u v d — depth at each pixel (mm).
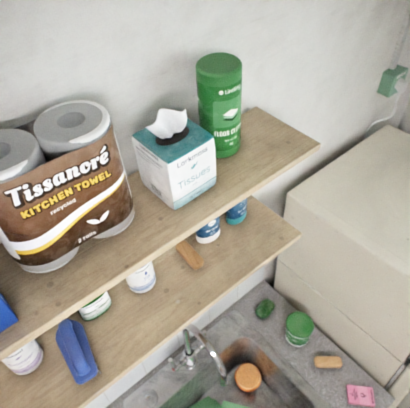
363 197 1295
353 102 1384
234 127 840
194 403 1600
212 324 1603
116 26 680
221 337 1563
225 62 773
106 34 677
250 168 865
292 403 1529
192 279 1056
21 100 647
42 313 654
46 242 654
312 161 1435
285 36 970
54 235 657
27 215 603
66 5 611
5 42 586
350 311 1385
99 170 638
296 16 956
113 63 714
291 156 885
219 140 851
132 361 920
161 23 732
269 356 1507
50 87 665
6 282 697
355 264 1236
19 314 654
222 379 1211
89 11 638
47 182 593
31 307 662
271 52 968
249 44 906
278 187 1379
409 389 1350
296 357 1503
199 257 1061
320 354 1507
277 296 1674
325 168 1396
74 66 671
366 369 1493
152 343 945
